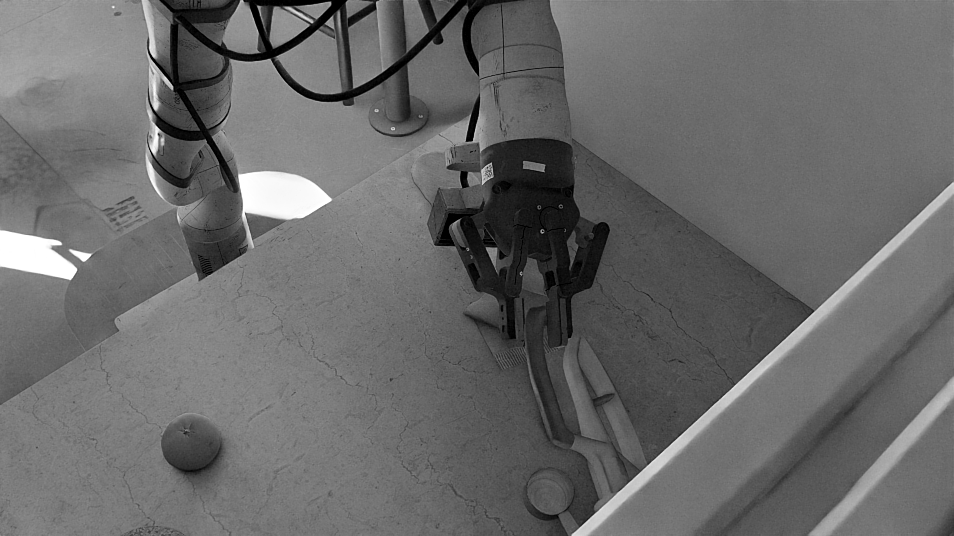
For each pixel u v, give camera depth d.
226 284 1.021
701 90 0.951
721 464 0.077
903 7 0.735
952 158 0.773
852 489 0.076
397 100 2.162
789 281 1.002
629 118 1.058
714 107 0.950
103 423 0.915
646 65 0.992
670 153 1.038
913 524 0.073
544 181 0.754
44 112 2.250
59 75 2.335
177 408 0.926
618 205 1.092
